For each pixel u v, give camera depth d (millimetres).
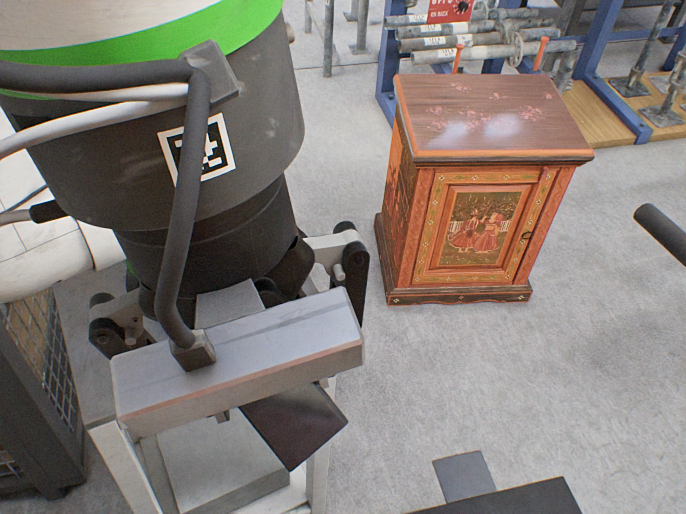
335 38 3087
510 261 1819
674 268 2083
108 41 153
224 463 1204
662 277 2051
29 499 1448
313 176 2325
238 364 211
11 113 182
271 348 213
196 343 196
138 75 151
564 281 2016
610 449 1611
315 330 216
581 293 1983
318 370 223
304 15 3052
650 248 2145
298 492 1272
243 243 230
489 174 1554
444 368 1758
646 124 2559
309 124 2560
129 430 1298
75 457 1357
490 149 1484
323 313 219
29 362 1545
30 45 154
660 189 2375
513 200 1637
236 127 187
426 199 1602
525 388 1725
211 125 181
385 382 1716
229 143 188
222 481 1179
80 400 716
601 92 2729
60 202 208
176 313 177
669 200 2332
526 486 663
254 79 185
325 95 2719
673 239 682
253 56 182
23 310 1655
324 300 222
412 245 1734
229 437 1242
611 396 1722
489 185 1595
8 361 1039
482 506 645
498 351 1808
